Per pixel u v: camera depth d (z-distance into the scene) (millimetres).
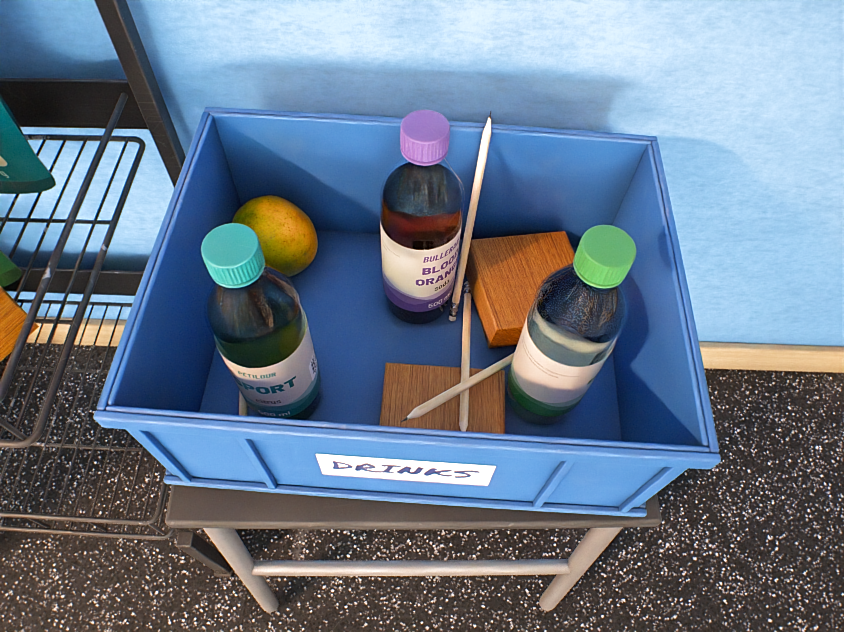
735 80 559
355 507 491
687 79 561
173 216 448
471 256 571
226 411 524
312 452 409
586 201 568
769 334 952
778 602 836
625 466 397
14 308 433
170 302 448
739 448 954
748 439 962
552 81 569
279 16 519
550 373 440
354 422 523
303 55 552
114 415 367
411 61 555
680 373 410
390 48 544
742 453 950
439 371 515
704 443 370
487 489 458
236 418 369
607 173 536
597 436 523
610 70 556
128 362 388
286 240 536
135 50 496
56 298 915
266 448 408
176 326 462
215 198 527
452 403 500
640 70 555
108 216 750
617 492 447
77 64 562
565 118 605
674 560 864
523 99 587
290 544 861
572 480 428
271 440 376
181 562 842
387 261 507
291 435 366
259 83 579
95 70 567
